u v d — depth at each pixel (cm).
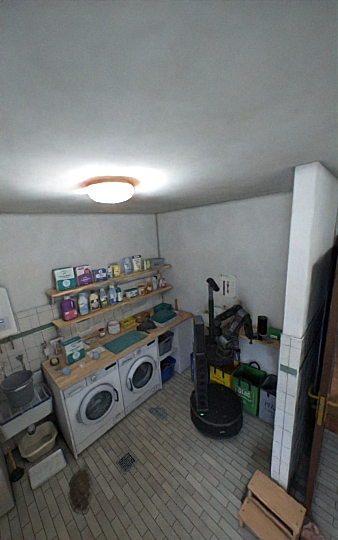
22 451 205.4
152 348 268.4
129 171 92.9
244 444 208.7
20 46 29.2
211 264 273.5
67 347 210.4
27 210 188.5
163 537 149.9
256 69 37.1
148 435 225.6
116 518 161.8
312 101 48.7
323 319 191.9
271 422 224.3
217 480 180.9
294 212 112.6
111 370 225.6
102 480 187.6
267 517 146.8
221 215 248.0
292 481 173.7
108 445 218.3
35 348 225.1
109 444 219.2
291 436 142.2
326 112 54.3
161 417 246.0
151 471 191.6
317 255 131.2
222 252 258.1
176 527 154.4
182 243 300.7
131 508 167.1
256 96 45.0
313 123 60.0
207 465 192.9
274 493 149.6
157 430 230.4
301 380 142.6
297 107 50.8
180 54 32.6
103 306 260.9
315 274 134.5
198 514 160.5
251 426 226.8
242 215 230.3
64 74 34.8
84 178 98.5
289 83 41.6
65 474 194.6
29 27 26.7
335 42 32.7
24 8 24.5
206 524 154.8
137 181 112.5
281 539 136.2
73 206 186.1
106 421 229.8
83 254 251.0
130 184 114.2
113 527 157.0
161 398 273.8
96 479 188.8
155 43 30.4
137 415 251.3
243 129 60.3
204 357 207.3
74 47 30.0
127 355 239.1
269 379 244.8
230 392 243.7
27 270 211.4
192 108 47.7
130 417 249.3
